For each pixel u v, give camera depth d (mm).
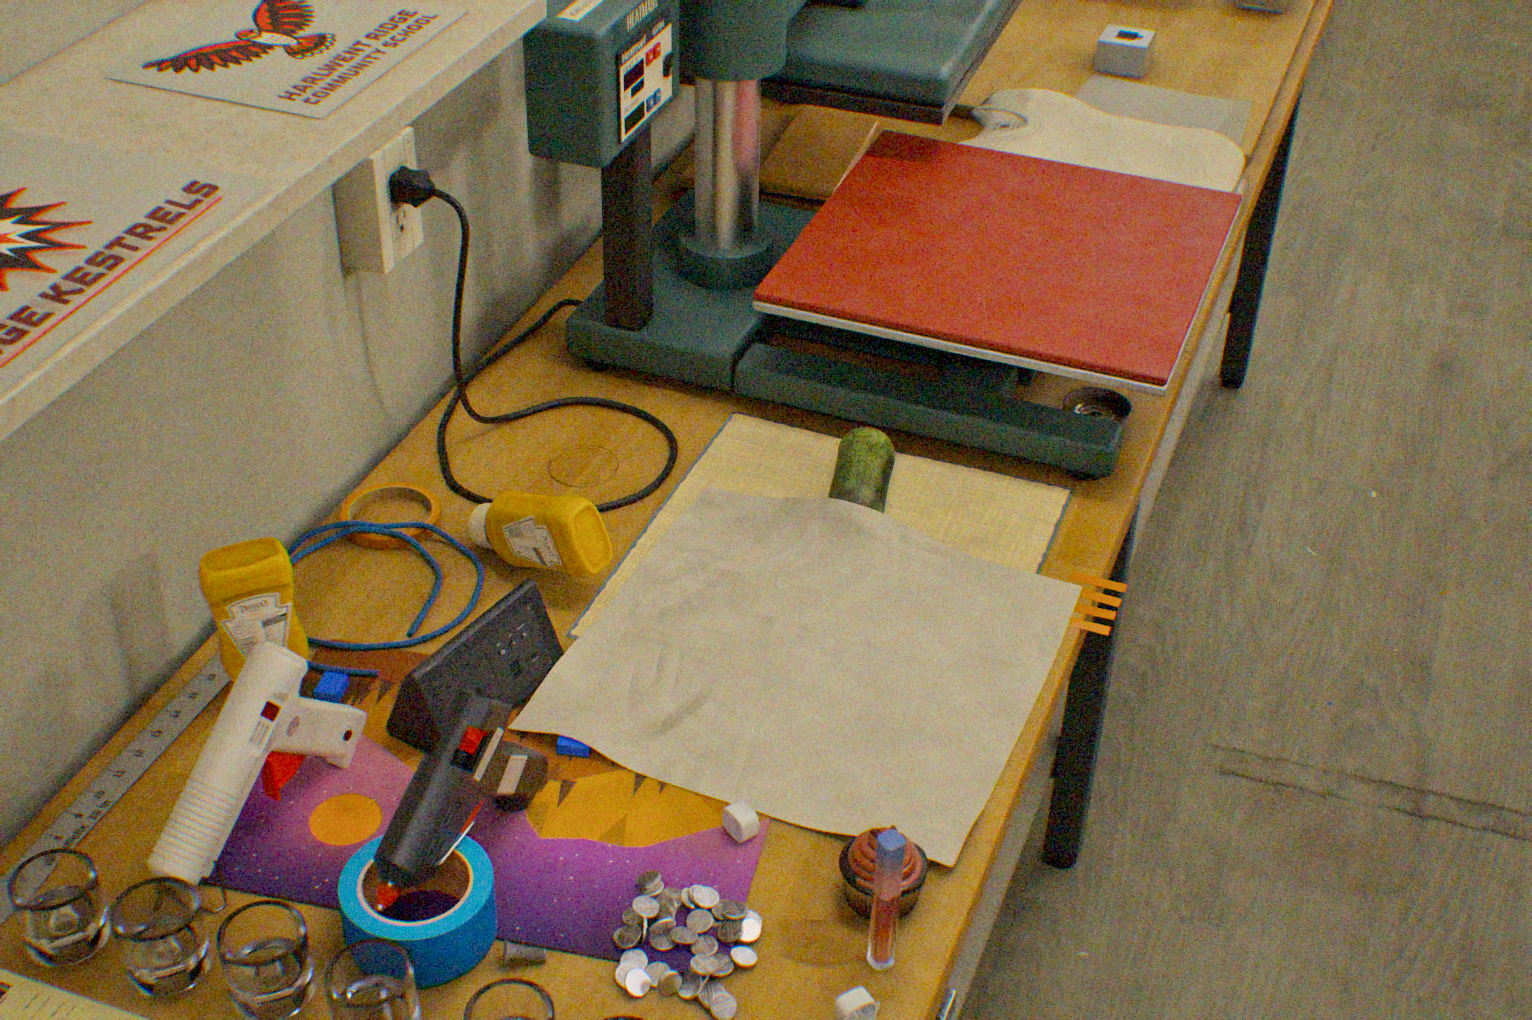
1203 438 3413
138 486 1565
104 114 1272
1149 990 2401
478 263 2049
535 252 2177
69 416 1461
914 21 2128
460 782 1378
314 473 1826
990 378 1957
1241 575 3093
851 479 1803
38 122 1260
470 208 2003
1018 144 2346
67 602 1511
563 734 1562
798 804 1524
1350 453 3383
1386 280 3895
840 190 2049
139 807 1510
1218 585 3070
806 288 1876
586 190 2271
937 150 2133
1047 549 1802
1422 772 2729
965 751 1576
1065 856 2544
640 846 1483
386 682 1632
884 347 2031
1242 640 2960
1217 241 1971
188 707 1603
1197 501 3257
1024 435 1882
